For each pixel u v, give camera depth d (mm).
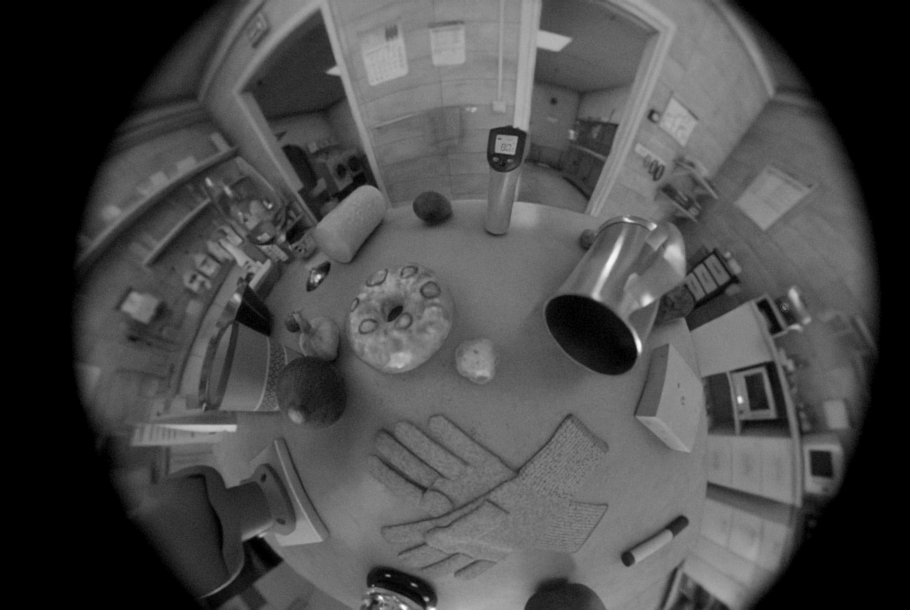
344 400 97
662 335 137
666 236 60
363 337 110
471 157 914
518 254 199
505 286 175
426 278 136
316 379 76
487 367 107
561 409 115
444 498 71
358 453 92
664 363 98
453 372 135
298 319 92
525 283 177
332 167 1670
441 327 125
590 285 81
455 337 150
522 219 240
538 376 131
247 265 186
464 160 938
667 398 76
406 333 113
